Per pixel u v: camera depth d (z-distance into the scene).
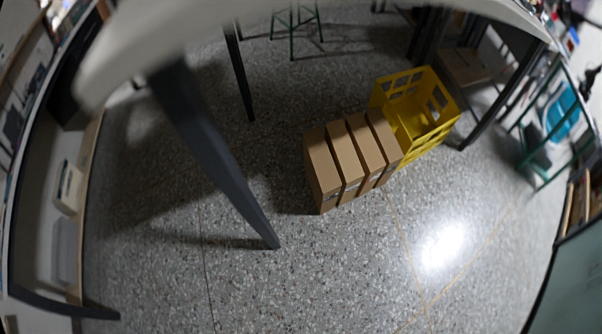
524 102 1.221
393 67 1.194
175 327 0.613
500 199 0.825
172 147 0.956
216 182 0.268
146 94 1.142
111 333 0.520
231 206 0.836
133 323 0.579
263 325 0.654
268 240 0.616
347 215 0.825
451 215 0.809
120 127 1.033
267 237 0.584
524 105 1.200
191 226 0.794
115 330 0.535
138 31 0.070
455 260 0.723
